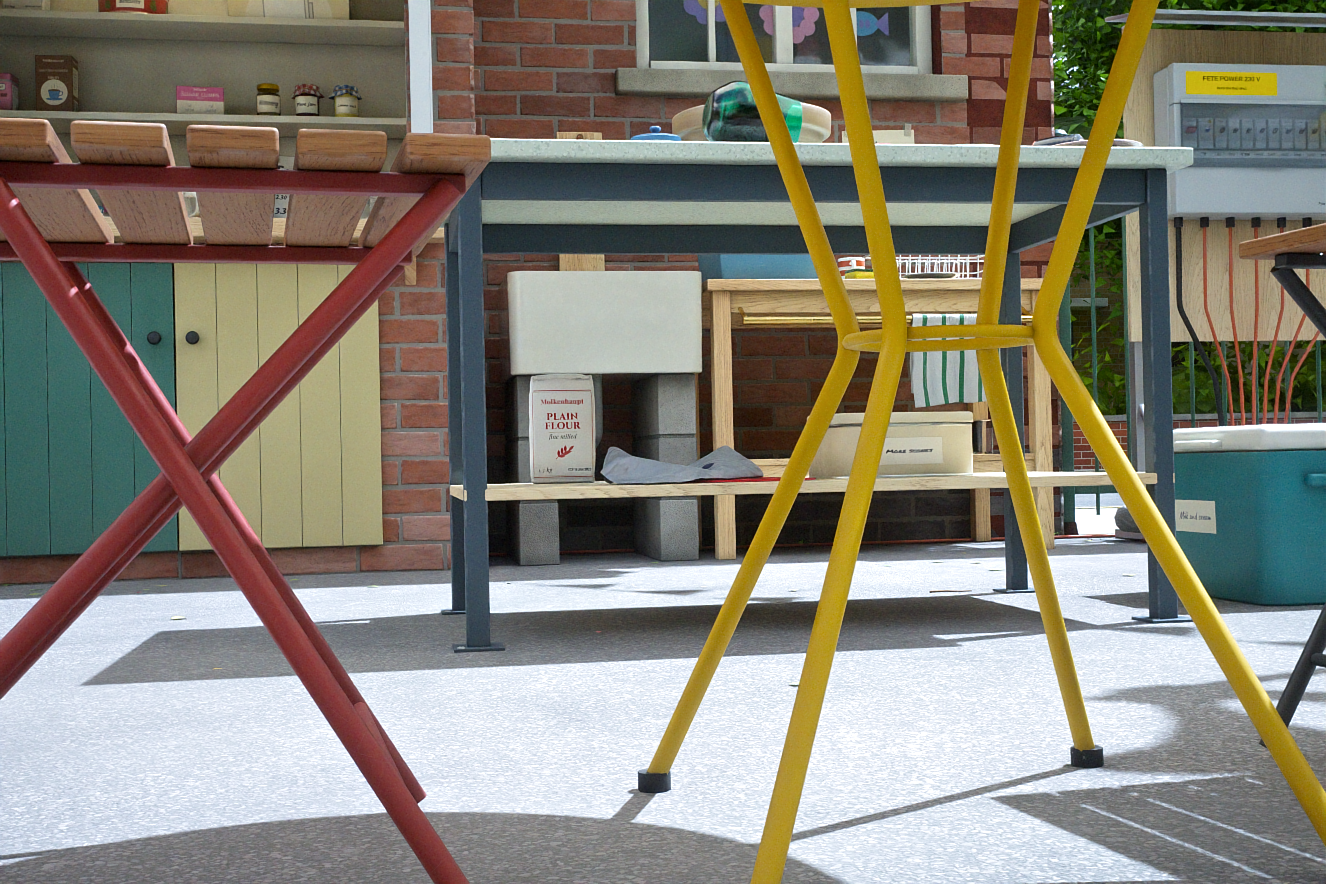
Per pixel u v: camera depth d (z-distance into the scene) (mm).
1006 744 1482
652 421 4446
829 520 4988
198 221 3962
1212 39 4957
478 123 4811
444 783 1356
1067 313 5160
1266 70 4838
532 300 4231
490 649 2318
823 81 4956
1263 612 2640
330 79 4706
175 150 4625
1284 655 2084
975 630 2456
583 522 4849
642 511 4646
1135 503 1067
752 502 4944
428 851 868
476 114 4813
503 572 4038
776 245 3055
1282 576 2733
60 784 1393
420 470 4152
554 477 2814
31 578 3980
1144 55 4917
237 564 845
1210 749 1438
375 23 4534
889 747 1479
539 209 2805
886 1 1467
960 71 5084
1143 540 4744
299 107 4547
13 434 3958
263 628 2734
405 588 3572
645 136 2526
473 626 2334
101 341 830
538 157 2335
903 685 1879
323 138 858
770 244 3053
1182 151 2511
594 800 1274
